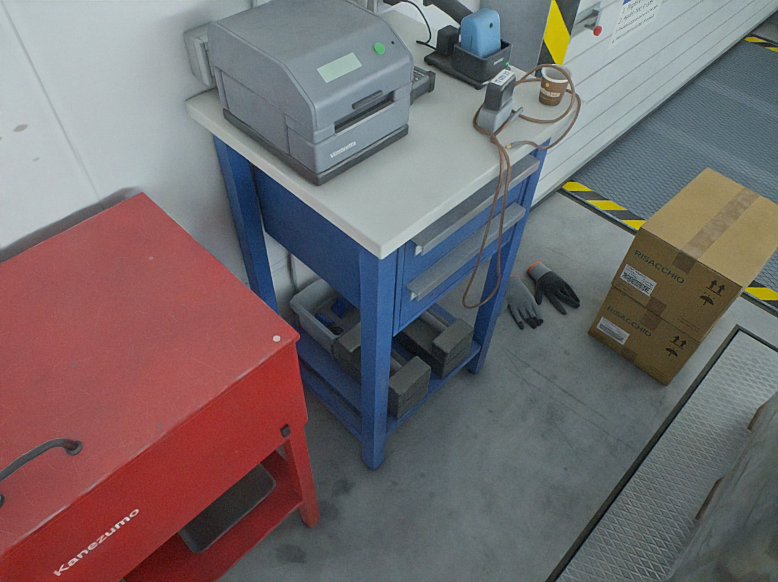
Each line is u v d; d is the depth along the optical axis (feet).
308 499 4.523
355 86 2.746
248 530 4.313
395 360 4.951
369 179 3.067
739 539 3.638
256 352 2.772
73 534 2.453
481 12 3.503
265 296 4.883
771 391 6.025
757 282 6.993
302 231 3.942
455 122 3.421
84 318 2.871
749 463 4.902
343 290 3.991
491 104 3.231
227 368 2.710
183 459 2.753
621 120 8.224
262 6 2.969
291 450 3.753
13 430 2.484
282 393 3.105
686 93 9.669
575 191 7.979
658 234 5.128
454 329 5.136
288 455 3.917
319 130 2.737
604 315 6.091
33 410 2.546
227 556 4.193
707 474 5.429
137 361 2.721
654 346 5.827
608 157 8.492
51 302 2.929
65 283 3.011
